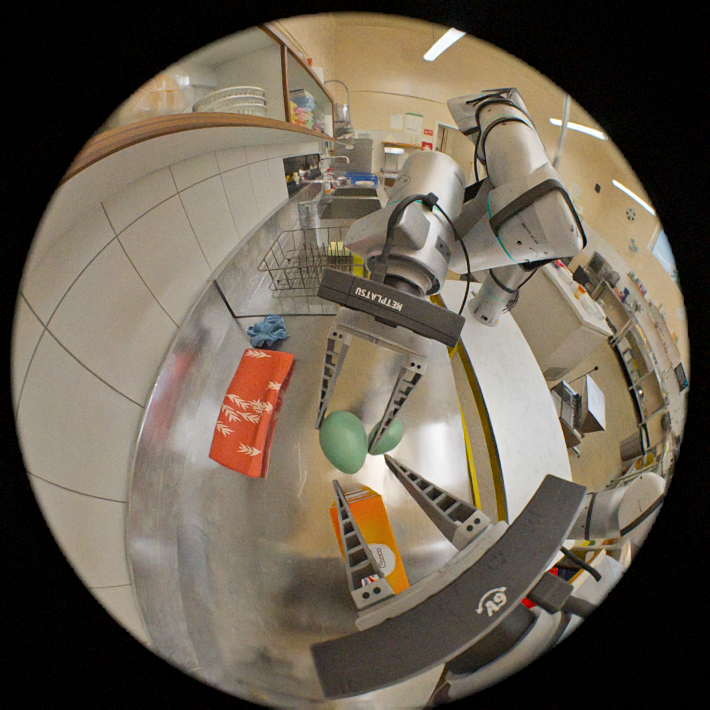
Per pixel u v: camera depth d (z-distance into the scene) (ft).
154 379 0.983
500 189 0.404
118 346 0.651
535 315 3.950
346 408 1.395
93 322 0.436
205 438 1.243
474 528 0.269
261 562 0.815
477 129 0.556
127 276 0.635
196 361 1.359
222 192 1.322
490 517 2.937
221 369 1.565
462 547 0.272
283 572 0.793
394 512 1.025
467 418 4.219
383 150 6.894
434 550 0.862
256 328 1.684
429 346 0.627
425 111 4.464
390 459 0.575
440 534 0.918
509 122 0.230
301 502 1.062
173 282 1.081
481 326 2.134
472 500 2.963
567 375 4.691
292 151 2.572
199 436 1.246
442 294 2.418
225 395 1.338
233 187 1.456
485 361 1.869
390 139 6.079
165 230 0.842
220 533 0.885
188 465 1.115
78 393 0.336
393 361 1.592
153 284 0.883
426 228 0.487
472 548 0.225
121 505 0.461
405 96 3.844
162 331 1.045
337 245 2.192
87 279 0.329
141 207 0.539
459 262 0.779
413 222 0.454
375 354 1.627
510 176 0.345
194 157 0.750
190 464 1.122
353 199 4.368
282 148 2.163
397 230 0.462
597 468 2.631
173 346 1.086
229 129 0.492
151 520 0.615
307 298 2.023
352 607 0.663
